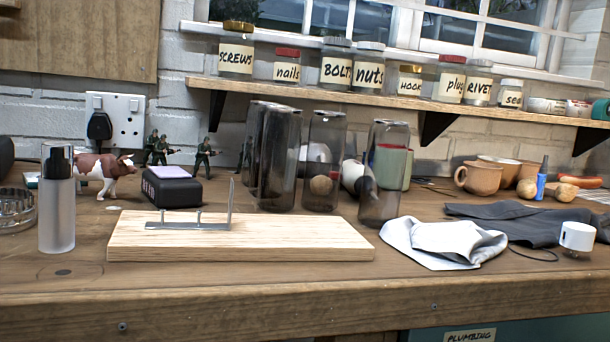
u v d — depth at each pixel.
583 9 1.386
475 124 1.261
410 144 1.210
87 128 0.897
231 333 0.456
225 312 0.449
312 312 0.480
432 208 0.877
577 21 1.404
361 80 1.017
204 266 0.500
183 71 0.994
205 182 0.885
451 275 0.553
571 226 0.657
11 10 0.854
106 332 0.416
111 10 0.906
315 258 0.546
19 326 0.391
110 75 0.930
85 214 0.625
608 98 1.307
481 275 0.563
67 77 0.926
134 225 0.548
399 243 0.641
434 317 0.534
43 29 0.876
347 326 0.498
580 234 0.647
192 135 1.029
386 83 1.151
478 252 0.609
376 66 1.010
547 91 1.315
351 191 0.892
